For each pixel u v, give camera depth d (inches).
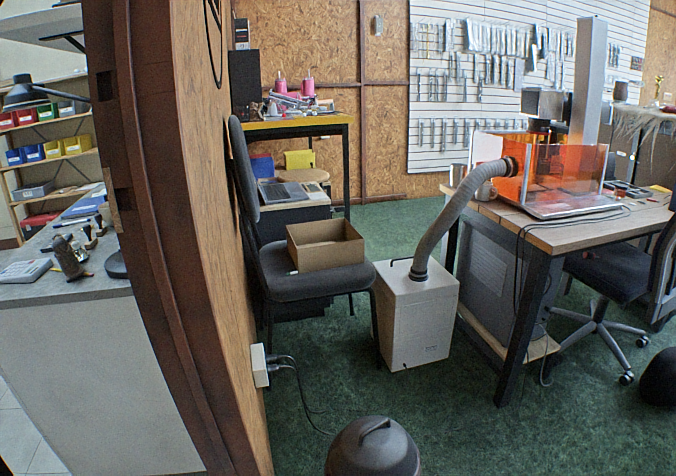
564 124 87.98
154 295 16.87
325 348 62.37
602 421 42.24
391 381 54.59
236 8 98.92
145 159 14.46
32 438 39.20
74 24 19.81
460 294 61.63
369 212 127.10
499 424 45.04
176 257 16.49
